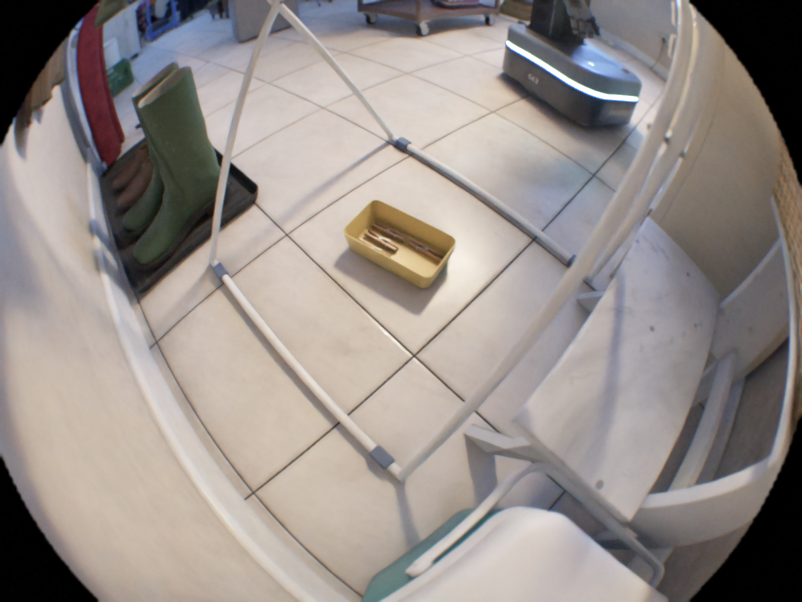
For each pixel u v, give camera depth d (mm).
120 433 298
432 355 616
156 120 482
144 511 224
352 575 432
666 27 1182
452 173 804
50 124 365
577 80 810
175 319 644
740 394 423
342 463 529
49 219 340
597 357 347
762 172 214
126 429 322
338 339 630
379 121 795
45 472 101
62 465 137
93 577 57
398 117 946
